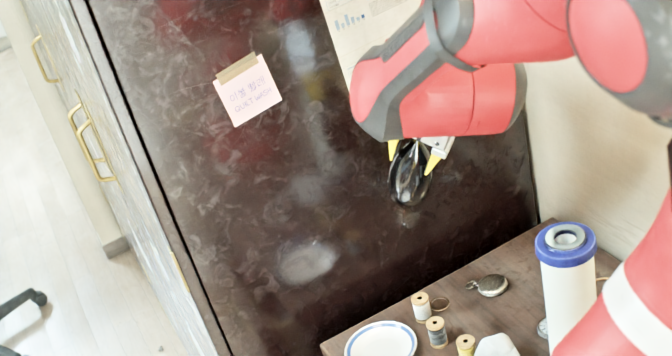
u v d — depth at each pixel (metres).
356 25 1.158
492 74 0.840
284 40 1.119
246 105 1.131
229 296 1.245
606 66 0.476
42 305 3.000
